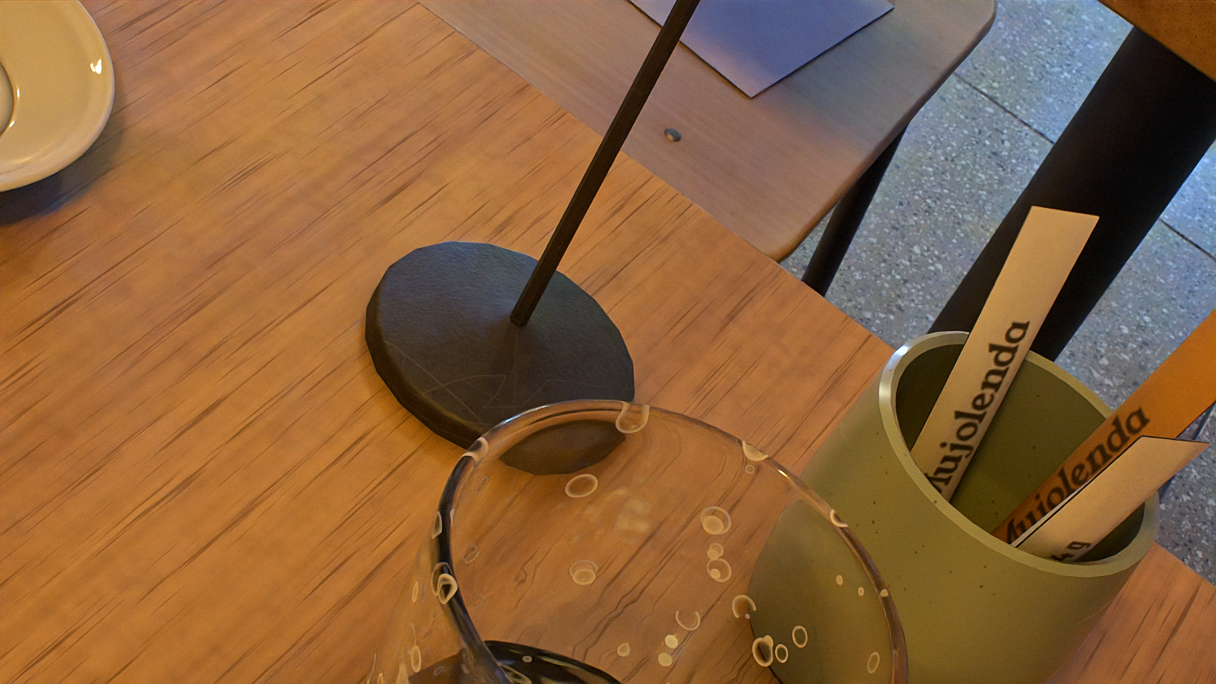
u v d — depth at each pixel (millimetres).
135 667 444
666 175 1109
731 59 1191
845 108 1203
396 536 491
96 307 501
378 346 520
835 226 1514
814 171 1156
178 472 480
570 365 533
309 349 518
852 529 479
